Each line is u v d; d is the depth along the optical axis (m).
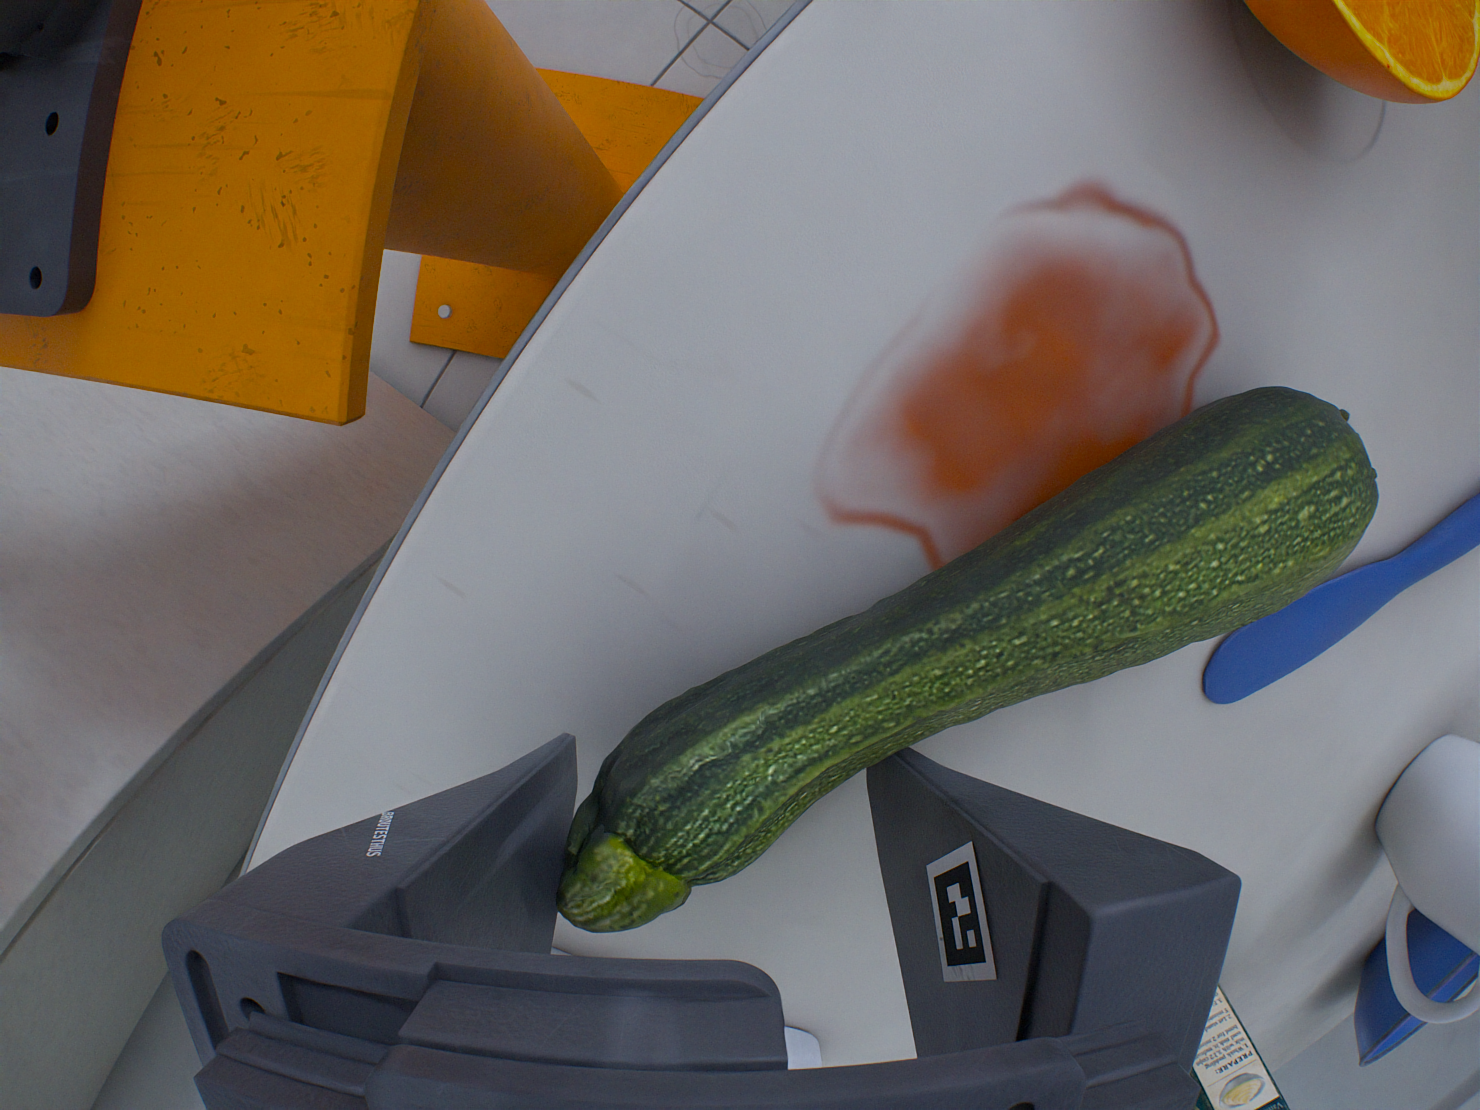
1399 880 0.155
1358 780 0.163
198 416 0.380
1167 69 0.081
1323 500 0.075
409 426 0.616
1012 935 0.062
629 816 0.099
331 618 0.411
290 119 0.098
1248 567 0.080
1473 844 0.122
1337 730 0.150
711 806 0.098
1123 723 0.139
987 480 0.111
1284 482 0.077
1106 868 0.058
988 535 0.117
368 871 0.058
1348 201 0.088
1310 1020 0.286
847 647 0.104
